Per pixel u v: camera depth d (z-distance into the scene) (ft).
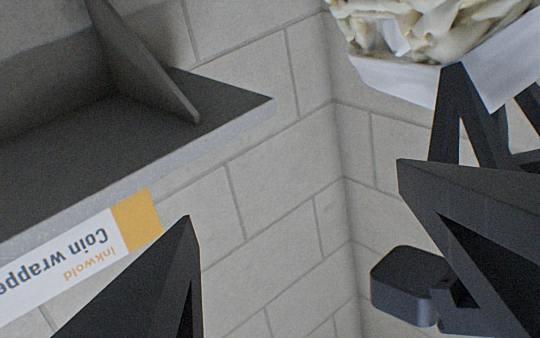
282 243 3.812
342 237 4.288
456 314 0.754
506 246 0.307
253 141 3.308
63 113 2.457
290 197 3.709
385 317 4.548
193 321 0.350
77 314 0.283
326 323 4.544
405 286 1.056
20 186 1.898
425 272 1.089
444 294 0.754
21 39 2.234
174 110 2.155
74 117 2.386
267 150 3.414
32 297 1.910
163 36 2.670
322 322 4.497
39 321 2.717
